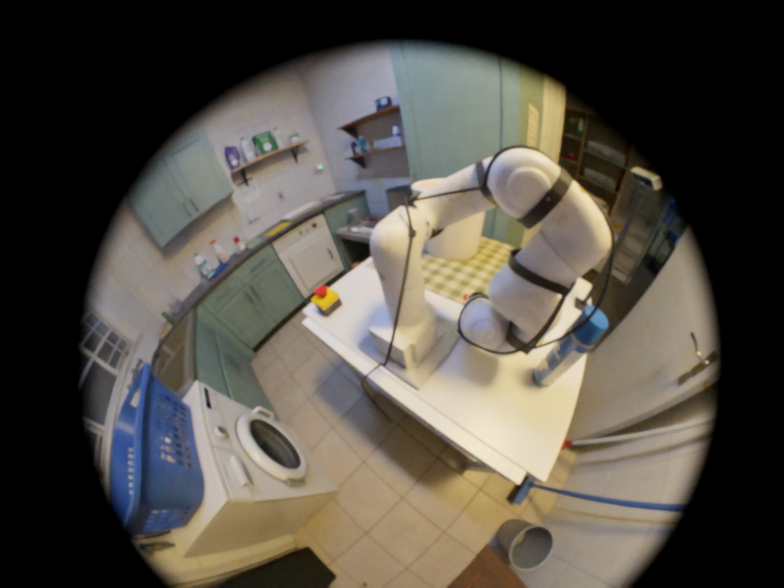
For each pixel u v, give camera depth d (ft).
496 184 0.407
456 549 2.550
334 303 1.883
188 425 1.438
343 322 1.840
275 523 2.033
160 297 3.120
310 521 3.116
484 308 0.973
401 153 3.403
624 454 1.570
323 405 4.518
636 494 0.938
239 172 3.010
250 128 2.131
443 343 1.475
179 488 0.817
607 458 1.927
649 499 0.696
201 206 2.466
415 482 3.382
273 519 1.925
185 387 1.811
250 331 5.241
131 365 1.678
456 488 3.195
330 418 4.322
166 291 3.235
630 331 2.167
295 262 5.206
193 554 0.785
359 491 3.411
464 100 0.994
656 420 1.179
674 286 0.922
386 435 3.956
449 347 1.449
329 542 2.855
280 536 2.453
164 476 0.709
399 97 1.253
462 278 1.914
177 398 1.473
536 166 0.291
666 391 0.892
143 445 0.638
